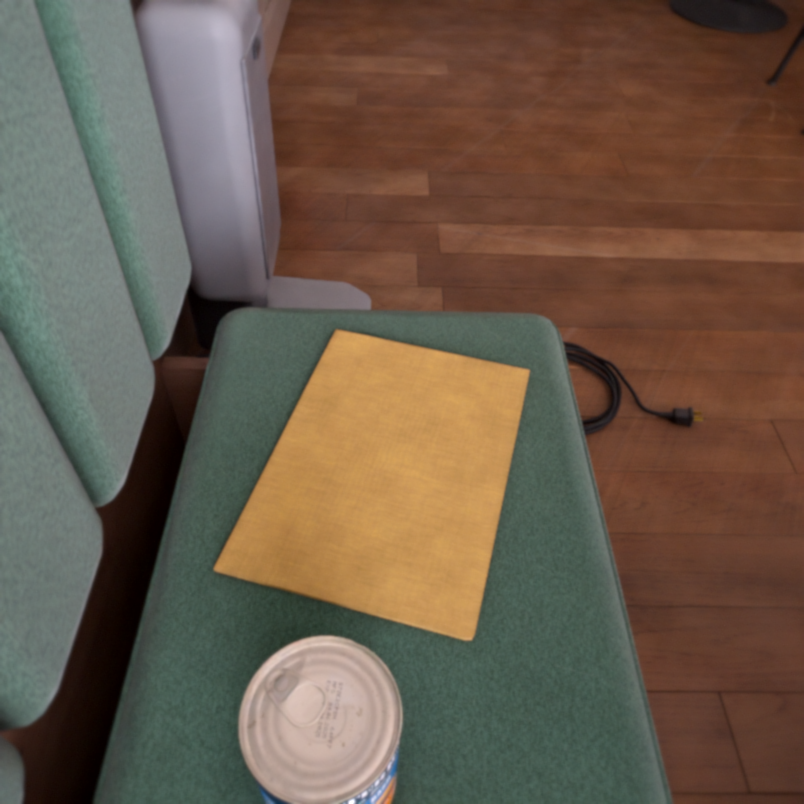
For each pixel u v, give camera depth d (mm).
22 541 386
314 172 1849
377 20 2606
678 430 1276
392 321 759
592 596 546
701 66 2415
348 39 2472
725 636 1010
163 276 625
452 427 653
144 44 851
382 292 1518
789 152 2012
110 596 695
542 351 734
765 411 1315
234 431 647
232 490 602
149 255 587
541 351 734
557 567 562
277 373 699
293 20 2578
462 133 2025
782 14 2755
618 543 1110
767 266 1630
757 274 1607
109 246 501
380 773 353
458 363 712
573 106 2169
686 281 1580
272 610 529
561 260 1619
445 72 2310
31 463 395
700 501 1170
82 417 470
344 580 543
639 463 1221
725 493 1183
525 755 466
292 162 1880
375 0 2751
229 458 625
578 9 2759
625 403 1317
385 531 575
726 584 1067
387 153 1931
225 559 552
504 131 2041
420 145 1968
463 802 446
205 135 933
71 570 448
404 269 1576
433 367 707
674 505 1163
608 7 2786
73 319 445
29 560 394
